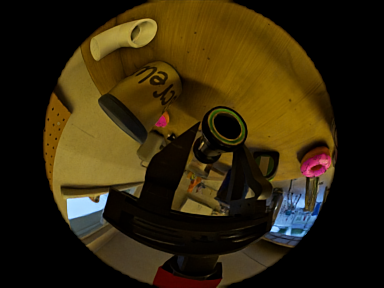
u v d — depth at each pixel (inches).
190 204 96.85
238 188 3.68
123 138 14.97
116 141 13.29
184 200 106.14
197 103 7.12
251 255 28.88
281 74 1.99
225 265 21.53
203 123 3.62
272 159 6.05
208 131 3.29
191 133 3.38
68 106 2.45
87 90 4.09
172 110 9.64
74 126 4.17
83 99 4.14
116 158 15.08
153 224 2.40
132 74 3.80
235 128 4.02
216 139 3.15
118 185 19.20
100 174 11.19
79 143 5.54
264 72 2.59
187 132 3.35
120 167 17.72
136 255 16.83
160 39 3.03
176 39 2.93
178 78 5.34
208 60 3.68
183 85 6.12
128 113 3.52
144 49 3.89
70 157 4.17
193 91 6.23
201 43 2.85
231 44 2.29
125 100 3.40
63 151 2.90
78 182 5.61
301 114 2.44
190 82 5.62
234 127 4.05
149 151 16.05
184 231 2.50
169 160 2.16
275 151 6.20
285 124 3.86
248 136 7.05
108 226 17.65
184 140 3.04
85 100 4.48
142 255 19.37
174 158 2.40
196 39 2.69
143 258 17.05
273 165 5.71
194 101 7.08
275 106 3.60
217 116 3.86
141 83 3.79
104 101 2.82
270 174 5.60
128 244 22.61
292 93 2.20
